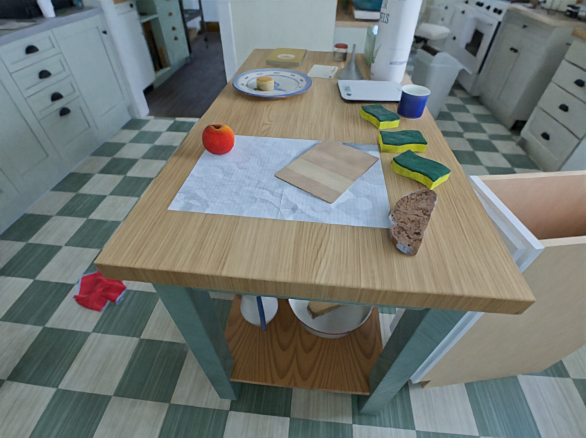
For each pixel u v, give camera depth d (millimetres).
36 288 1420
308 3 2084
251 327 1078
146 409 1061
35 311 1330
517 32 2658
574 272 610
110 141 2481
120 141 2484
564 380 1160
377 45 1004
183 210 541
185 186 594
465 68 3414
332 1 2064
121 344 1233
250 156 681
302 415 1062
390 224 510
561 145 2069
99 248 1617
